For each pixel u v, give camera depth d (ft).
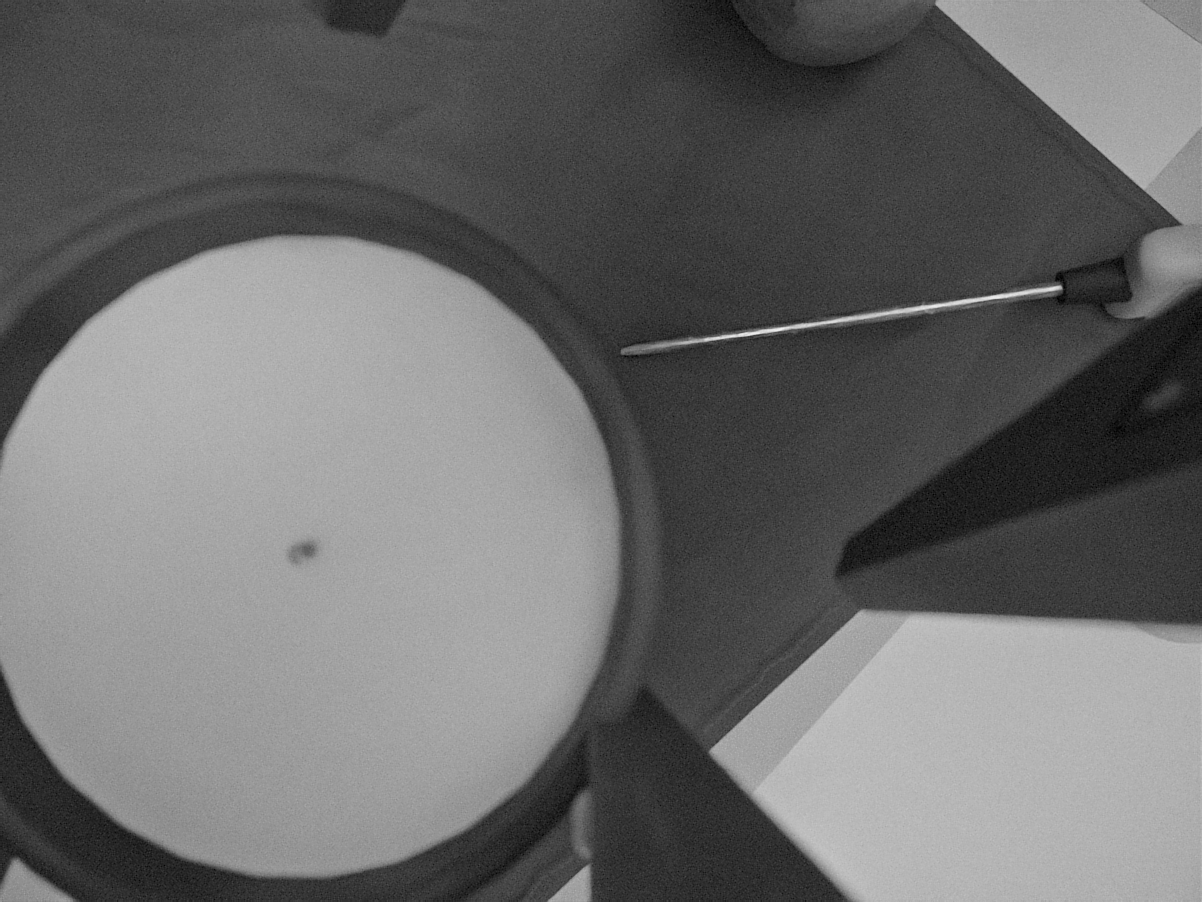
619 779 0.274
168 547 0.367
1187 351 0.263
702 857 0.227
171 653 0.364
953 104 1.060
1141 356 0.288
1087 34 1.074
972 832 0.910
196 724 0.362
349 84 1.095
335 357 0.371
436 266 0.368
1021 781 0.917
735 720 0.936
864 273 1.024
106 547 0.366
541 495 0.367
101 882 0.321
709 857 0.227
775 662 0.945
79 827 0.339
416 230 0.336
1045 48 1.072
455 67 1.094
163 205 0.335
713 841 0.236
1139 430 0.243
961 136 1.052
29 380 0.359
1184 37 1.068
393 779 0.360
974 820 0.912
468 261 0.338
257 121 1.089
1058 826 0.908
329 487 0.369
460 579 0.366
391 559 0.367
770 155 1.056
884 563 0.313
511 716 0.361
